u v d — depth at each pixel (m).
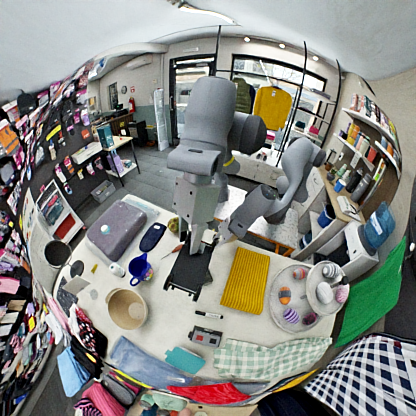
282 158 0.519
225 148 0.220
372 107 0.338
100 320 0.347
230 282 0.572
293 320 0.398
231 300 0.494
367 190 0.780
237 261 0.650
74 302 0.334
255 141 0.261
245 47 1.294
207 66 1.797
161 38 0.992
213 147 0.200
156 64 1.897
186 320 0.459
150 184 2.199
